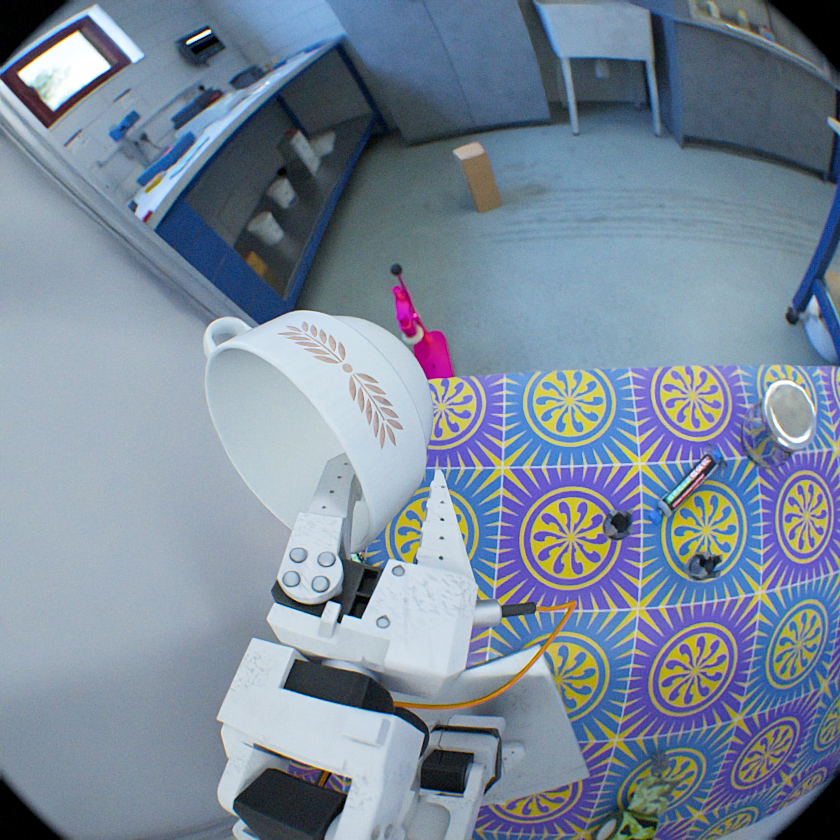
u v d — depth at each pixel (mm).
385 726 78
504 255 1414
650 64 985
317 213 1616
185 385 306
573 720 264
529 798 236
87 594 189
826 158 709
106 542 216
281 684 97
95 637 184
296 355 142
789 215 973
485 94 1555
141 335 258
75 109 686
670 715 227
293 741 78
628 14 728
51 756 81
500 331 1291
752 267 1003
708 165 1232
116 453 236
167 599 262
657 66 1081
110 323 228
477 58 1331
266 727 83
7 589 120
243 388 208
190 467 308
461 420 423
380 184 1934
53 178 138
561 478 362
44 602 149
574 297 1239
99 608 196
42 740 84
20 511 147
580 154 1519
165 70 1057
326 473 173
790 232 955
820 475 240
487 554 360
